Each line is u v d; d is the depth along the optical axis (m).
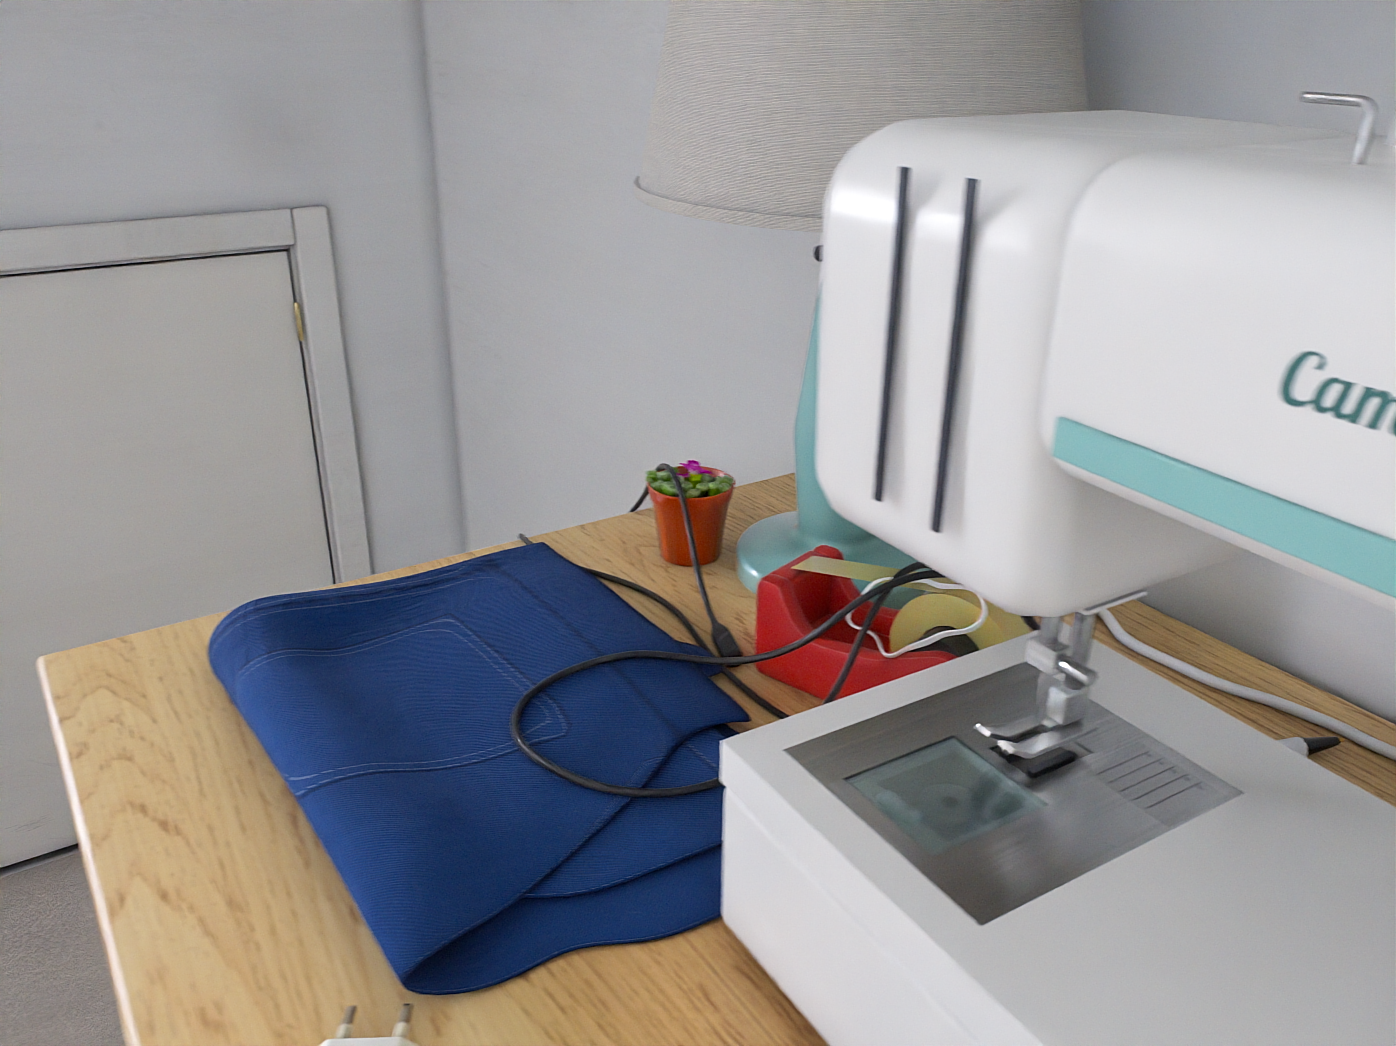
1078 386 0.253
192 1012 0.391
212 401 1.457
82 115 1.268
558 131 1.190
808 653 0.565
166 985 0.401
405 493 1.649
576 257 1.220
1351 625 0.588
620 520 0.770
